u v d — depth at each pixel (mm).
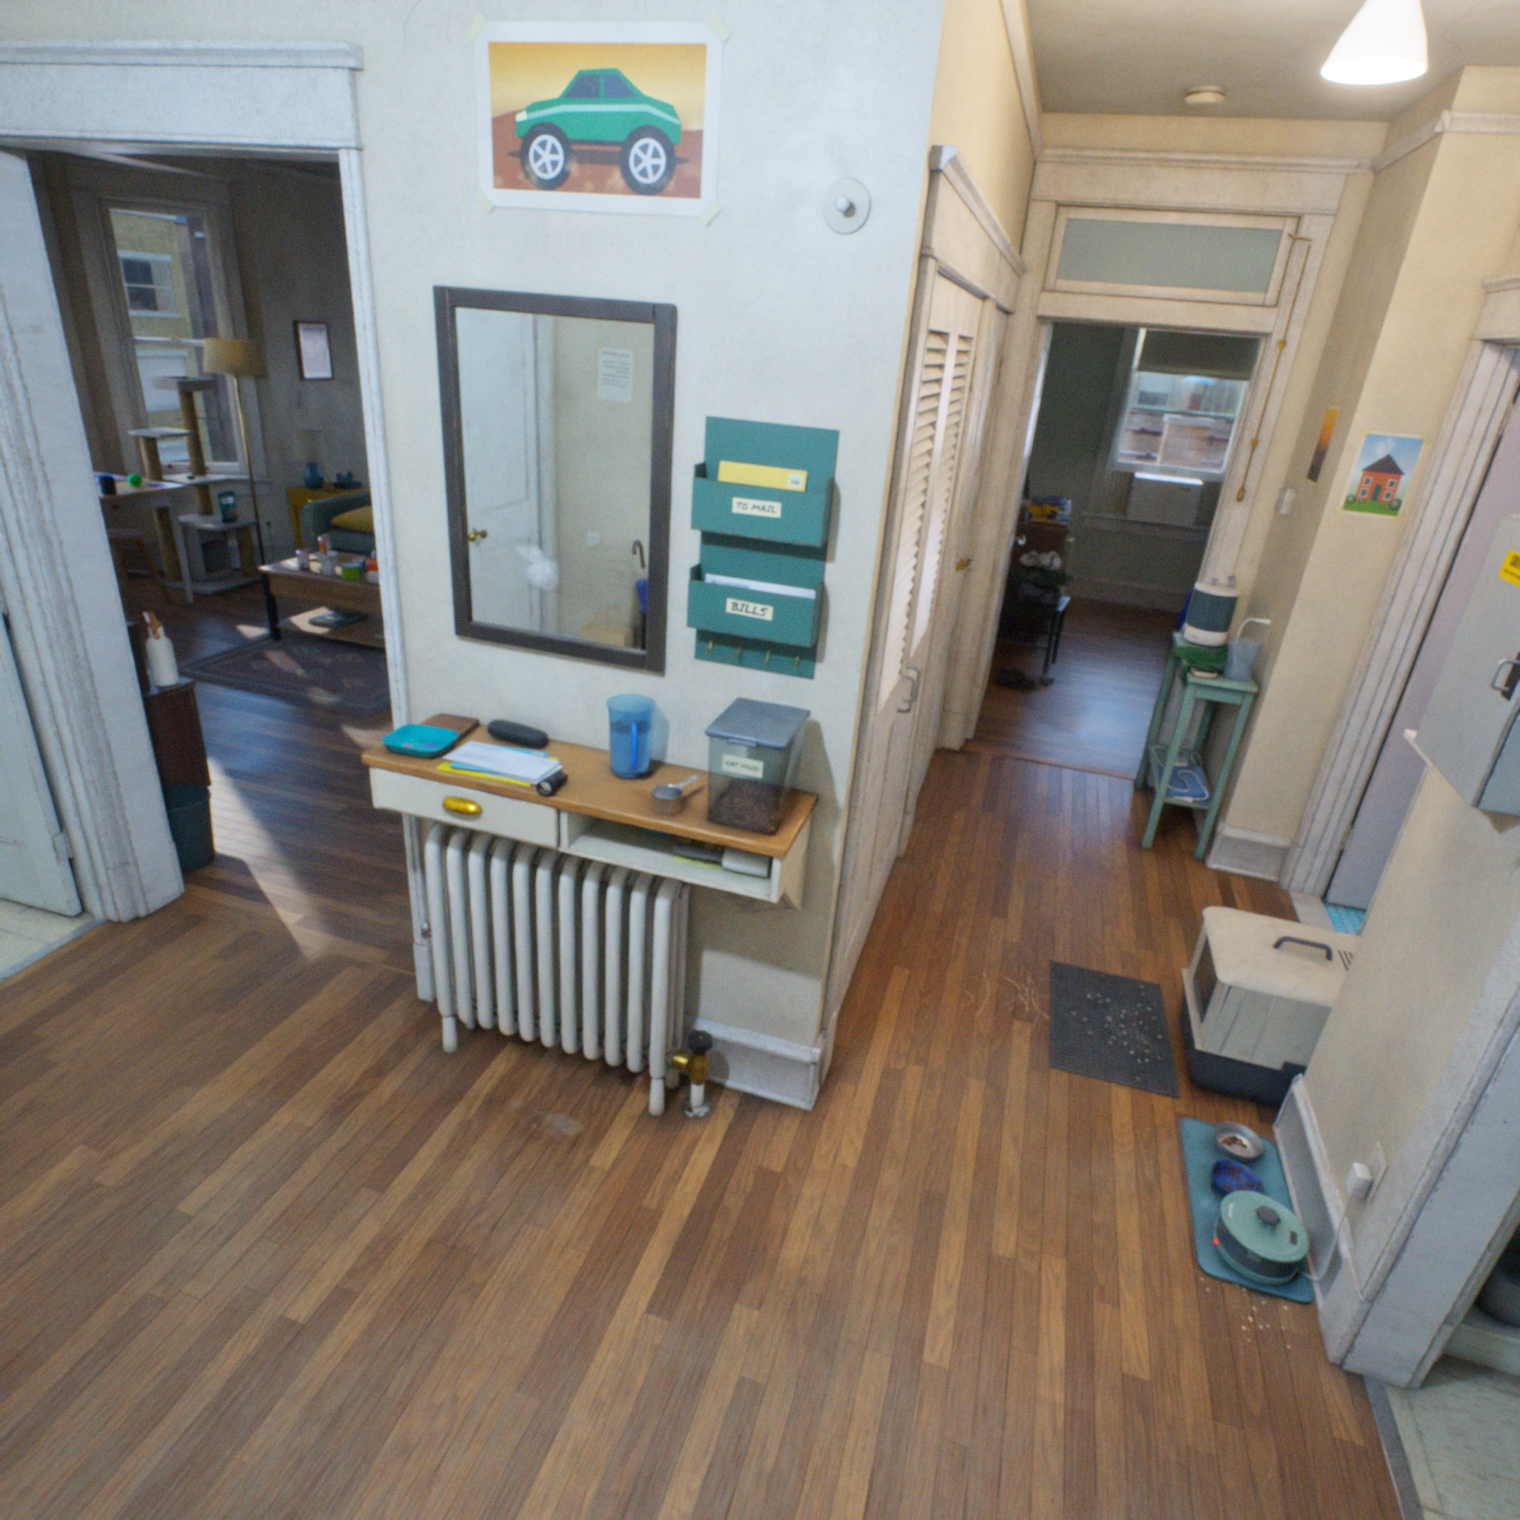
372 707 4701
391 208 1921
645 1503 1634
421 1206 2137
